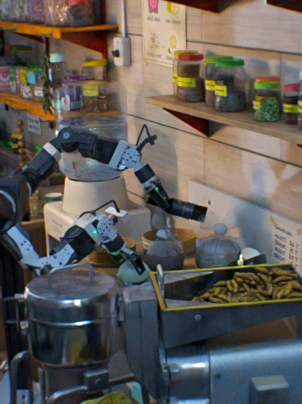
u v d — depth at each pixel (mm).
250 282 1624
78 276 1884
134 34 3508
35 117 4695
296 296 1542
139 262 2722
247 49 2800
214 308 1493
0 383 3088
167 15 3233
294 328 1574
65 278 1873
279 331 1605
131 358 1558
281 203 2749
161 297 1532
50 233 3497
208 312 1494
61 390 1763
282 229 2725
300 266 2666
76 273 1906
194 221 3229
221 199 3034
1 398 2879
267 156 2785
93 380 1779
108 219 2654
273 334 1593
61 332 1772
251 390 1531
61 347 1780
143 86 3498
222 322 1501
